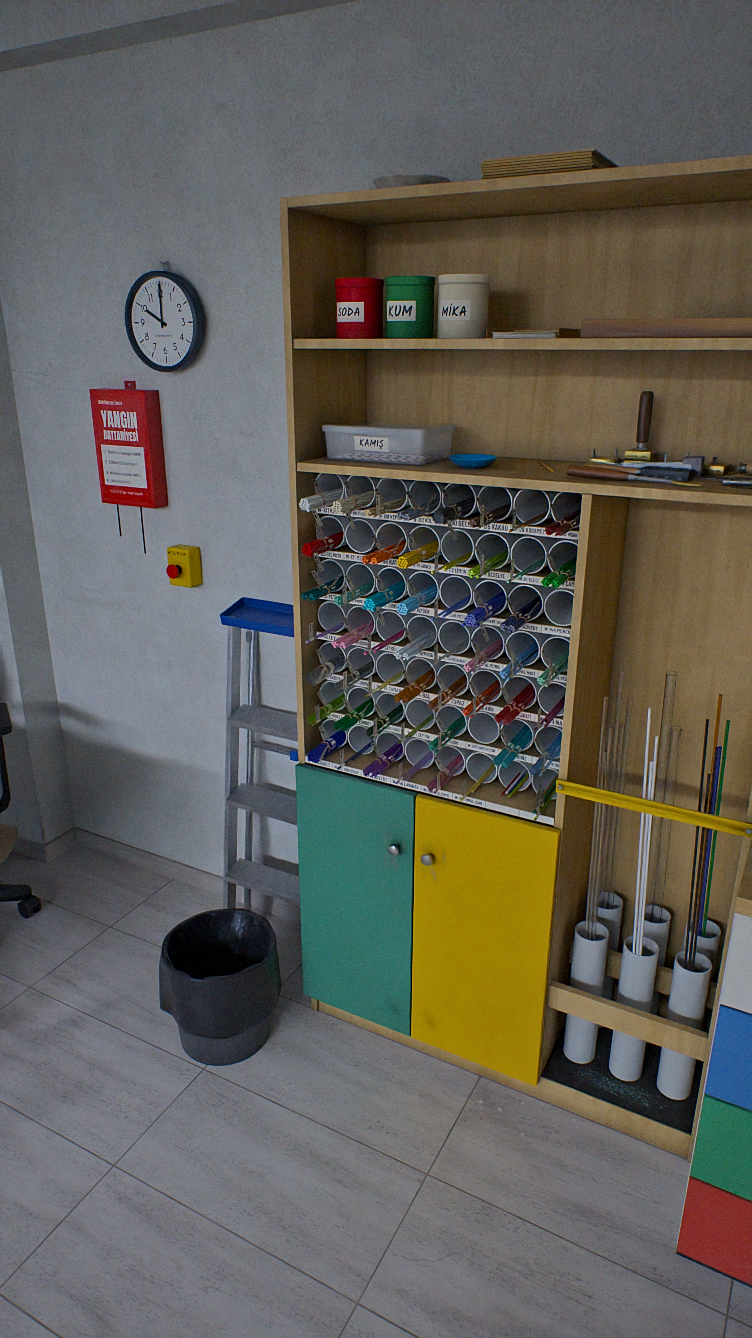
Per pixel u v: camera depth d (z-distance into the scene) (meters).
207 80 1.989
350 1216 1.794
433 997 2.067
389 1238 1.750
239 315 2.141
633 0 1.557
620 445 1.784
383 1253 1.721
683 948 1.990
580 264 1.713
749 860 1.418
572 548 1.813
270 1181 1.869
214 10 1.835
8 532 2.652
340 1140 1.965
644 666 1.906
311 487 1.878
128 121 2.119
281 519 2.272
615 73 1.605
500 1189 1.852
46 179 2.289
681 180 1.366
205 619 2.507
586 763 1.875
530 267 1.759
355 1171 1.892
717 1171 1.529
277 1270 1.689
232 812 2.505
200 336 2.176
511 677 1.699
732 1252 1.568
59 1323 1.598
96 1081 2.121
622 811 2.040
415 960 2.058
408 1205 1.817
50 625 2.837
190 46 1.983
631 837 2.050
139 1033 2.269
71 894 2.843
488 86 1.714
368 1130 1.990
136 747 2.823
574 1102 2.026
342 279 1.719
